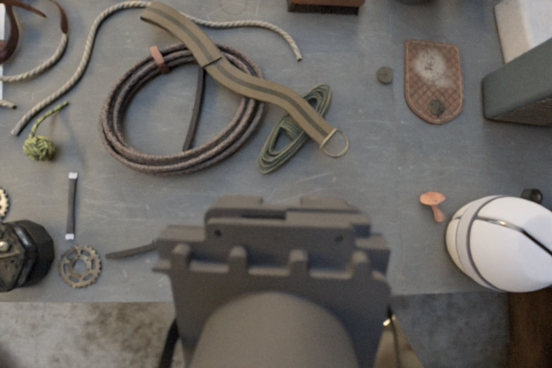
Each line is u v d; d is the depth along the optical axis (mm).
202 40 422
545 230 343
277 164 436
